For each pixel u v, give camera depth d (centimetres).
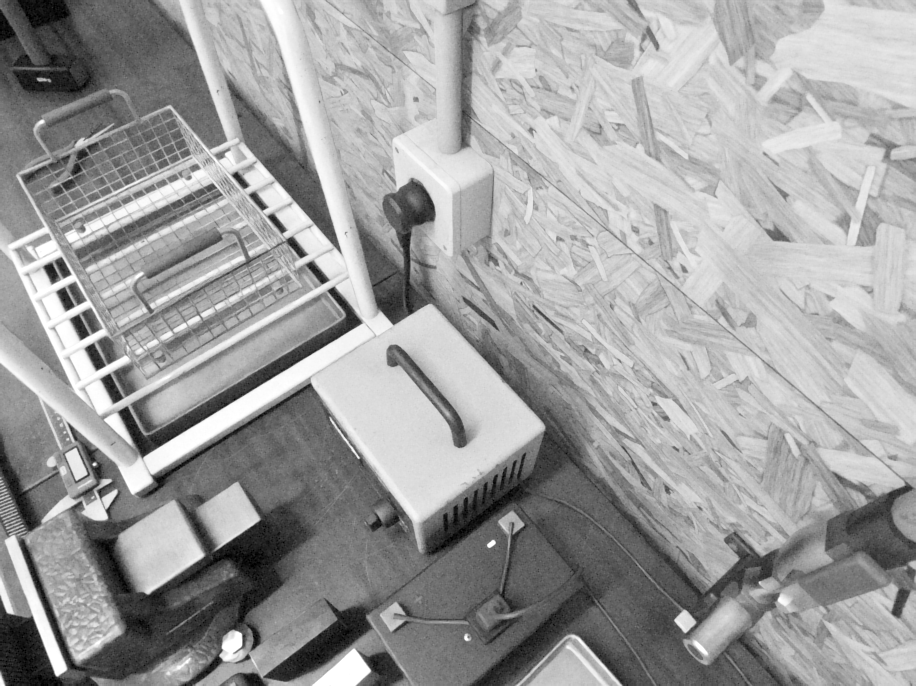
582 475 62.7
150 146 89.3
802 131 26.8
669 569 57.8
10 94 96.3
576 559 58.3
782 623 50.7
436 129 51.6
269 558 58.4
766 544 46.5
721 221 33.3
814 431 36.0
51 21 107.1
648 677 52.7
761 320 34.8
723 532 50.8
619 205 39.5
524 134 43.7
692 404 44.7
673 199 35.4
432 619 45.7
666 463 52.4
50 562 44.0
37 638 46.1
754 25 25.9
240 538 51.1
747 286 34.3
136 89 96.6
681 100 31.2
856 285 28.7
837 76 24.3
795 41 24.9
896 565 29.1
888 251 26.5
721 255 34.7
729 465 45.0
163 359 61.5
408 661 44.6
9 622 45.9
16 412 66.5
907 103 22.7
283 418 66.1
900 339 28.3
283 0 43.2
